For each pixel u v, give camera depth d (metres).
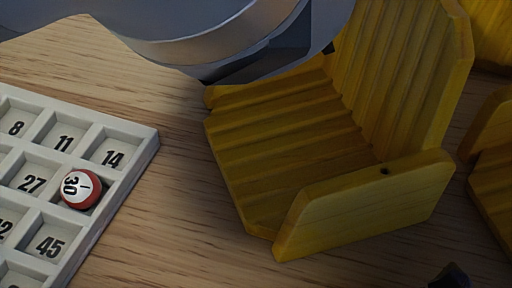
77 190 0.446
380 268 0.420
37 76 0.533
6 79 0.534
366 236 0.430
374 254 0.425
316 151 0.462
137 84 0.520
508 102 0.437
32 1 0.272
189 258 0.435
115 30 0.308
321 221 0.417
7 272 0.435
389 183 0.413
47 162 0.474
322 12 0.343
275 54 0.317
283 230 0.423
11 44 0.555
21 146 0.480
